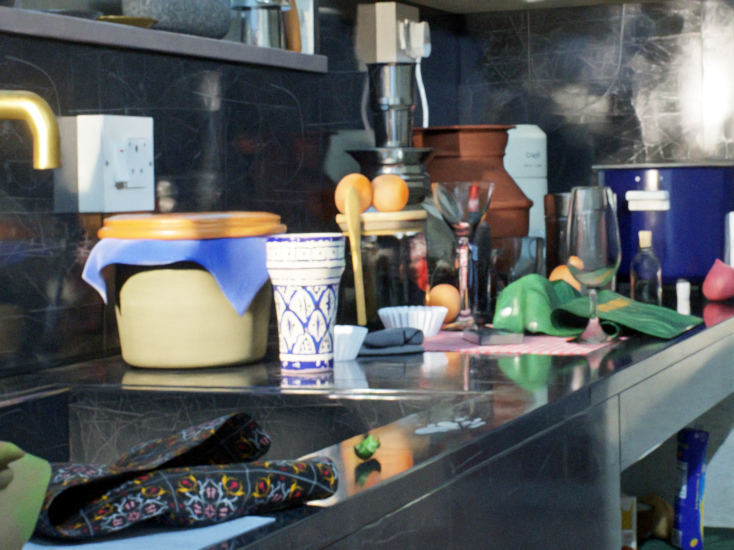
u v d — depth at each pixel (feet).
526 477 4.535
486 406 4.691
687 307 8.060
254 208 7.514
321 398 5.124
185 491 3.066
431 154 7.807
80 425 5.396
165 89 6.774
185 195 6.917
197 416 5.261
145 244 5.698
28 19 5.813
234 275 5.740
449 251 7.658
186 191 6.925
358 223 7.097
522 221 8.503
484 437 4.184
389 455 3.886
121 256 5.694
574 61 9.920
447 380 5.325
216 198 7.175
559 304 6.907
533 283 6.855
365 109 8.761
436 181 8.441
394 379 5.385
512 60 10.043
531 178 9.324
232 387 5.307
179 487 3.067
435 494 3.864
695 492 8.609
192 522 3.062
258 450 3.351
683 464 8.639
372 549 3.501
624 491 9.414
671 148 9.736
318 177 8.181
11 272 5.747
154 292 5.755
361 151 7.724
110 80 6.377
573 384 5.147
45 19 5.912
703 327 6.979
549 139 9.973
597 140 9.878
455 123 10.092
